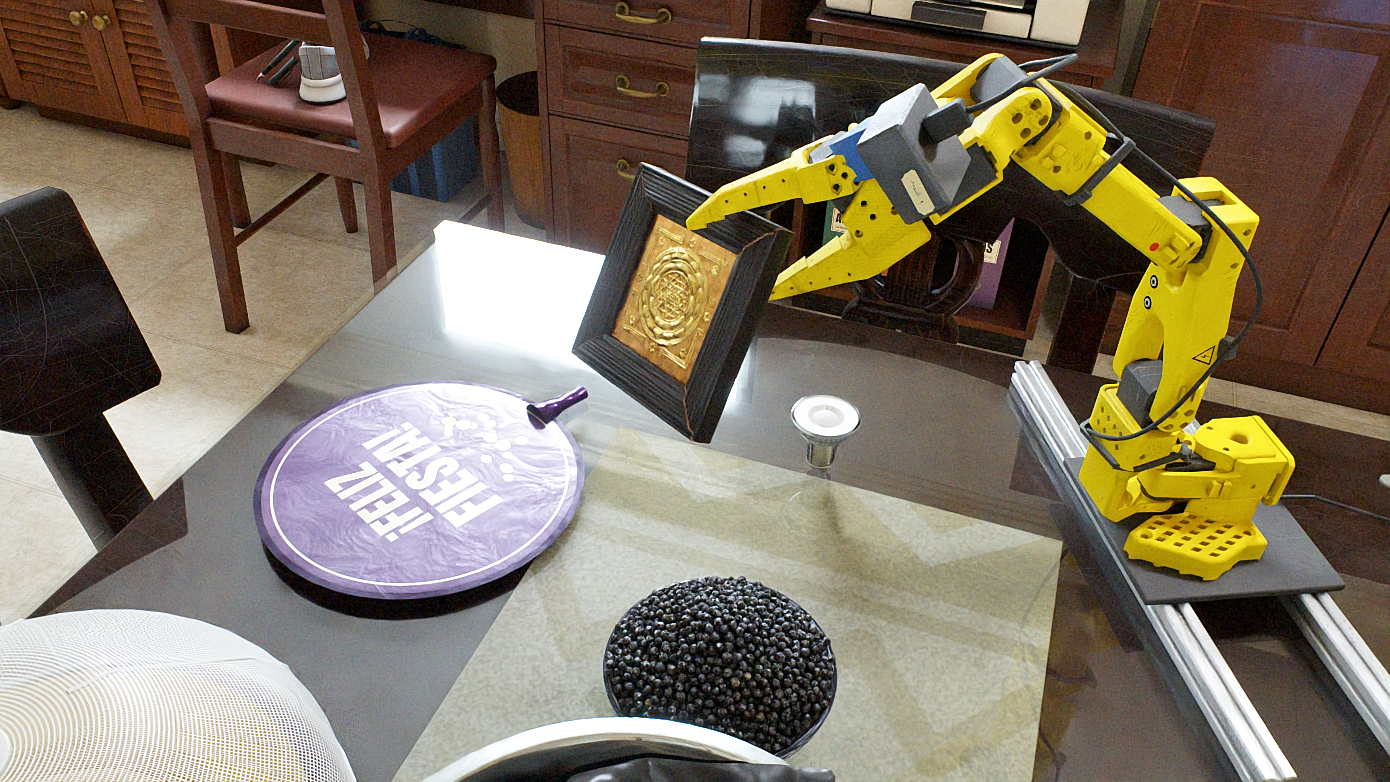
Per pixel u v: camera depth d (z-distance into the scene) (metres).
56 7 2.623
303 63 1.932
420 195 2.655
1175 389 0.647
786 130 1.078
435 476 0.798
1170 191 0.970
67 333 0.805
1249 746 0.635
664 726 0.555
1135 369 0.686
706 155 1.088
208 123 1.975
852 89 1.055
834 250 0.570
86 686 0.515
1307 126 1.863
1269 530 0.764
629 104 2.000
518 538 0.755
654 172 0.624
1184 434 0.683
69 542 1.759
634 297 0.633
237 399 2.048
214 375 2.101
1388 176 1.865
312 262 2.420
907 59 1.040
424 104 1.980
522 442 0.833
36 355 0.793
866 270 0.568
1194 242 0.586
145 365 0.853
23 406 0.794
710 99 1.063
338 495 0.777
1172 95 1.906
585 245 2.217
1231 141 1.917
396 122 1.917
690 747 0.547
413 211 2.608
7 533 1.769
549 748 0.544
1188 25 1.833
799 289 0.578
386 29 2.784
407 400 0.864
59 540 1.761
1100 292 1.050
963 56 1.908
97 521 0.874
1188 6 1.817
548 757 0.544
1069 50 1.855
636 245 0.631
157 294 2.303
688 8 1.853
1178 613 0.715
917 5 1.870
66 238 0.787
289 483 0.785
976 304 2.234
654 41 1.911
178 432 1.971
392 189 2.673
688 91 1.940
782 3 1.930
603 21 1.916
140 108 2.703
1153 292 0.655
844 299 2.272
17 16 2.670
